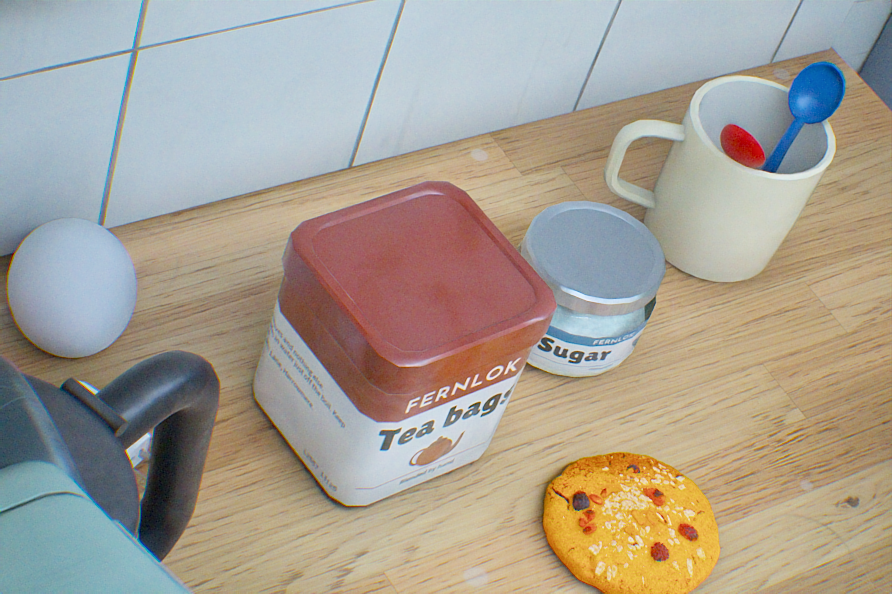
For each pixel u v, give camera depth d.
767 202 1.164
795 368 1.190
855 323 1.228
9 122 1.010
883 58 1.429
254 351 1.094
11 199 1.055
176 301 1.102
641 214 1.241
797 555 1.100
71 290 1.015
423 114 1.198
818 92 1.194
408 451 1.021
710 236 1.188
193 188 1.134
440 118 1.211
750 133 1.230
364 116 1.169
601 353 1.123
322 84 1.125
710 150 1.153
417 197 1.027
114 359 1.065
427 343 0.966
